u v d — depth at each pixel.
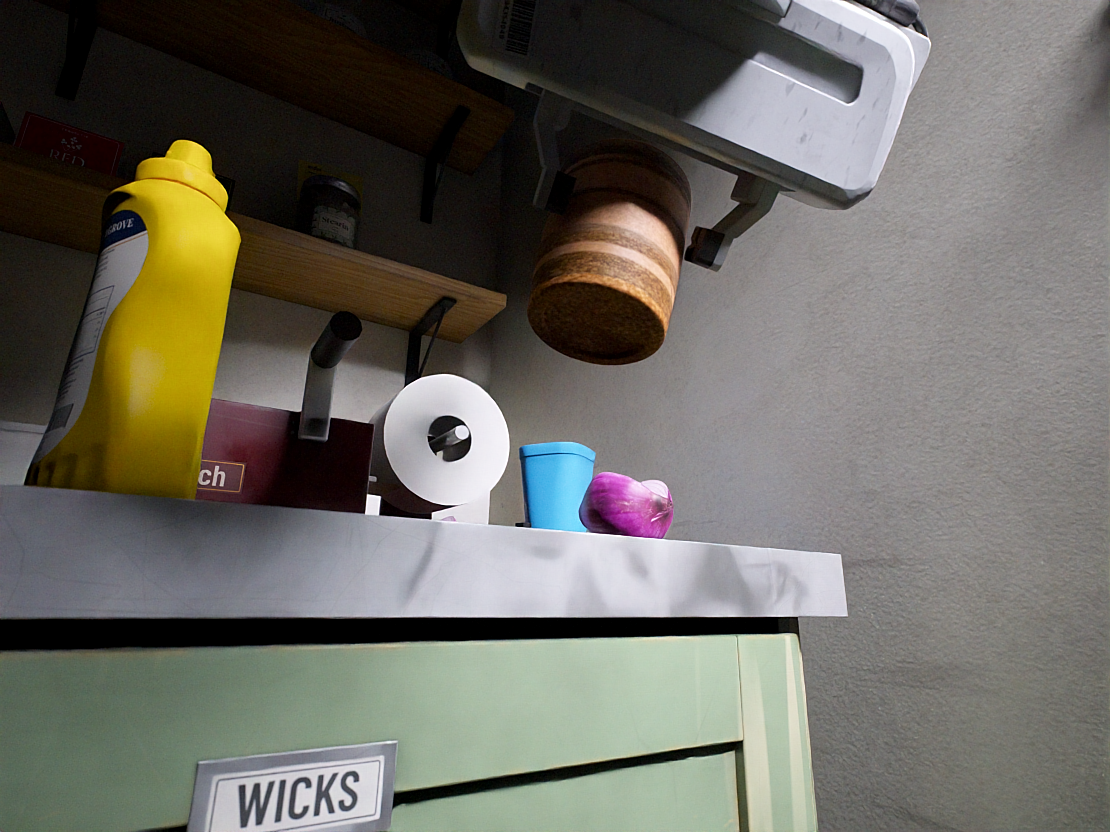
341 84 0.932
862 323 0.467
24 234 0.735
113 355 0.245
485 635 0.732
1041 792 0.329
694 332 0.627
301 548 0.229
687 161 0.686
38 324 0.729
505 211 1.121
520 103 1.148
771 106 0.264
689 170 0.680
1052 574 0.341
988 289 0.395
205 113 0.896
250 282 0.839
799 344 0.514
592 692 0.288
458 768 0.247
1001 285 0.389
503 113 0.985
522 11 0.240
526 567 0.278
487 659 0.265
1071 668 0.327
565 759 0.273
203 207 0.282
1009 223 0.391
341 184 0.839
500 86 1.228
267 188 0.919
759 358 0.548
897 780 0.391
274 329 0.875
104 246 0.279
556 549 0.288
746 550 0.358
